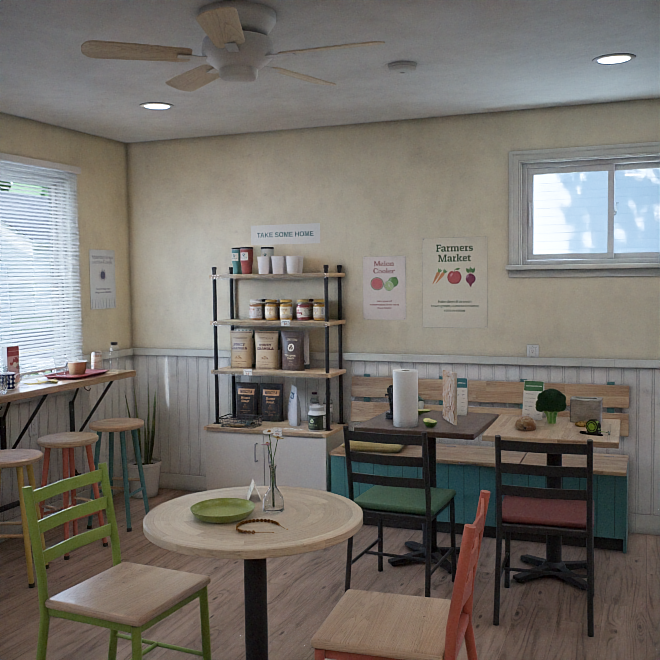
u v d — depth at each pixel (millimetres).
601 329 4739
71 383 4651
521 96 4460
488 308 4968
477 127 4924
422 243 5089
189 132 5427
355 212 5238
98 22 3072
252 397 5493
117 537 3042
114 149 5698
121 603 2653
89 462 4580
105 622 2611
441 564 4173
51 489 2819
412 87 4210
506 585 3931
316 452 5026
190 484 5799
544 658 3208
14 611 3733
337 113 4859
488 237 4941
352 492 3783
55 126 5129
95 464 4949
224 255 5598
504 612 3649
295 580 4067
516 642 3351
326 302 5052
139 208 5821
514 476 4565
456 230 5009
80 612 2630
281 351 5488
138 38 3284
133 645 2546
